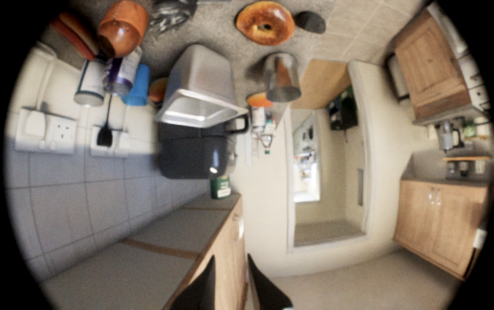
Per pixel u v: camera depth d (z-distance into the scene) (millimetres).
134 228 417
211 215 680
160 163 470
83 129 247
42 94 110
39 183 127
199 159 447
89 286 135
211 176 467
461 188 444
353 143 2492
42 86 113
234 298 627
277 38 218
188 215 669
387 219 1170
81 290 116
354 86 1295
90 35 122
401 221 1067
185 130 457
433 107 560
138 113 470
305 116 3410
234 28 216
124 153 398
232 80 297
